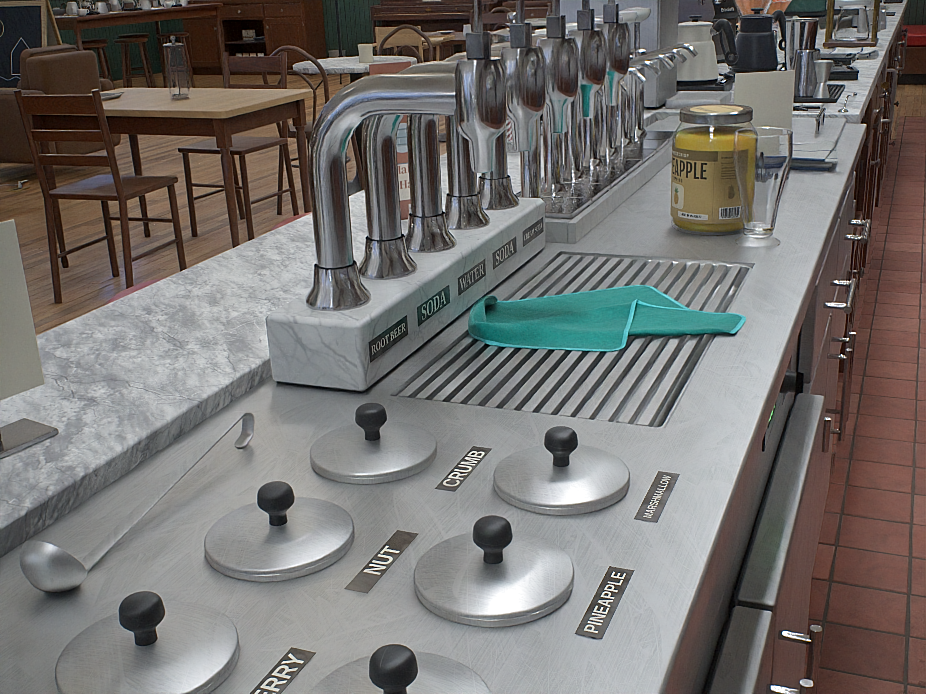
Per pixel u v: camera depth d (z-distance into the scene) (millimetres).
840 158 2130
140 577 768
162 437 976
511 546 757
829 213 1706
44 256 5316
